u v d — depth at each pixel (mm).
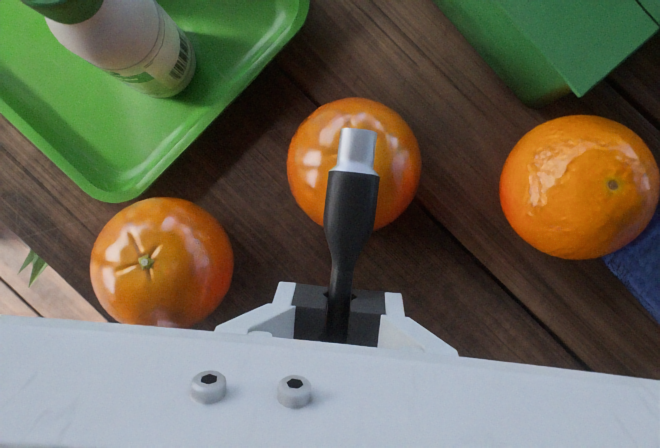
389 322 154
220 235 347
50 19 258
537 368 124
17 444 93
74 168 373
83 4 246
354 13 389
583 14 307
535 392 114
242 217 392
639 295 371
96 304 394
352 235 159
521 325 389
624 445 103
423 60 388
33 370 109
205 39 387
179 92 381
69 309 1142
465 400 110
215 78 387
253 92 391
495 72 381
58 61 389
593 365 388
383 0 389
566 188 313
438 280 390
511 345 389
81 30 270
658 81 386
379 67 389
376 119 323
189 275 324
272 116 391
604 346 388
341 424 101
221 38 387
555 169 317
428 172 389
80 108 389
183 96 388
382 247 390
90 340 119
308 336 162
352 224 159
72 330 122
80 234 394
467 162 389
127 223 327
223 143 391
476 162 388
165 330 126
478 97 388
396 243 390
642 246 369
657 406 114
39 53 389
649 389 119
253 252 392
